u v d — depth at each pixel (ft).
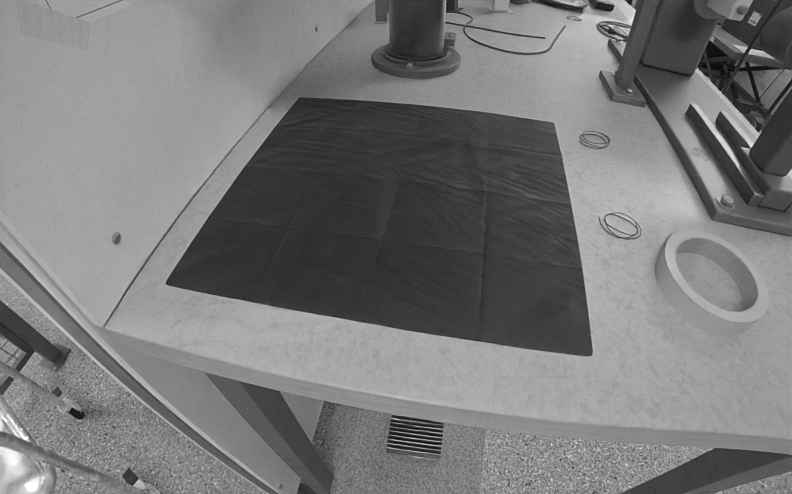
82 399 3.613
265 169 1.240
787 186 1.039
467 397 0.761
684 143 1.334
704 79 1.961
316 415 3.043
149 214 0.978
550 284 0.940
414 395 0.765
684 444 0.744
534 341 0.838
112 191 0.830
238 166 1.264
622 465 3.265
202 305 0.900
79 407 3.421
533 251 1.010
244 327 0.863
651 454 3.307
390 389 0.773
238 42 1.224
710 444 0.730
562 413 0.732
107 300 0.859
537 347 0.828
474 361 0.812
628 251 1.016
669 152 1.365
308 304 0.902
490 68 1.799
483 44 2.014
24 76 0.559
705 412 0.710
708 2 1.410
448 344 0.839
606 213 1.116
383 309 0.893
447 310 0.892
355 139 1.347
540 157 1.286
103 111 0.752
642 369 0.786
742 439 0.690
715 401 0.724
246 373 0.827
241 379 0.863
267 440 1.696
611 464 3.281
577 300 0.908
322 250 1.011
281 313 0.889
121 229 0.881
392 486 2.663
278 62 1.540
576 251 1.011
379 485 2.667
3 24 0.514
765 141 1.068
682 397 0.737
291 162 1.263
